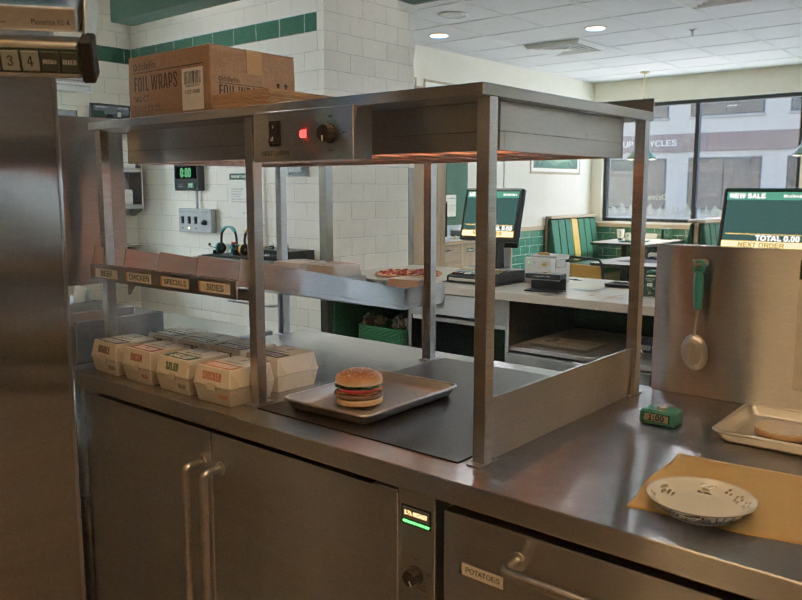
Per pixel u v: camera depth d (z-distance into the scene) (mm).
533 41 7423
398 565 1396
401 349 2309
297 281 1786
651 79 9879
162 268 1855
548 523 1161
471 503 1250
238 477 1669
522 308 3725
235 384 1692
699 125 9624
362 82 4415
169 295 5332
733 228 3220
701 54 8140
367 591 1451
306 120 1456
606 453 1402
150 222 5388
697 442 1463
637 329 1769
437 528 1329
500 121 1330
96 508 2084
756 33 7039
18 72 1417
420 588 1360
